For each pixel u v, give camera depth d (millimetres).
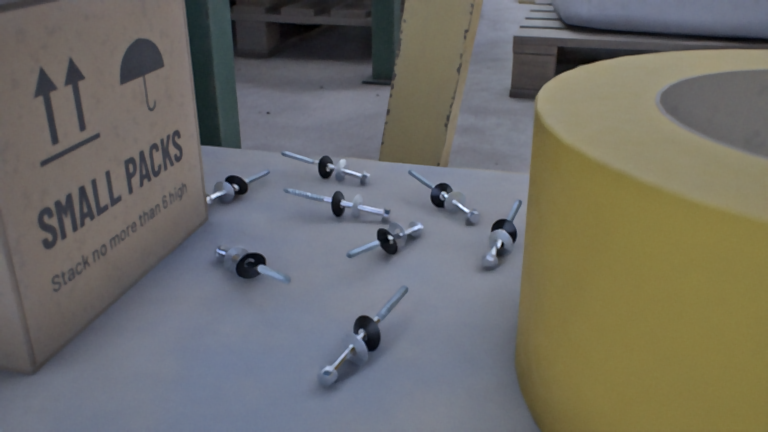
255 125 1546
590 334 314
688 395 277
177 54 535
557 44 1675
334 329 456
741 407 263
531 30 1747
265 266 496
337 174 682
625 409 304
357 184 681
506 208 629
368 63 2098
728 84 433
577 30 1782
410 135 924
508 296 492
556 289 335
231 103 1028
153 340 445
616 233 287
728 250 249
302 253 552
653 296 278
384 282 510
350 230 589
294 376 412
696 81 420
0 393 398
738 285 250
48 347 424
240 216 615
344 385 404
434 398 394
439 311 475
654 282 276
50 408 387
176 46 533
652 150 300
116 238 481
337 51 2256
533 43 1688
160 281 512
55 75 409
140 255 511
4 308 398
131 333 452
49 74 404
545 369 356
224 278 516
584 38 1655
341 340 445
